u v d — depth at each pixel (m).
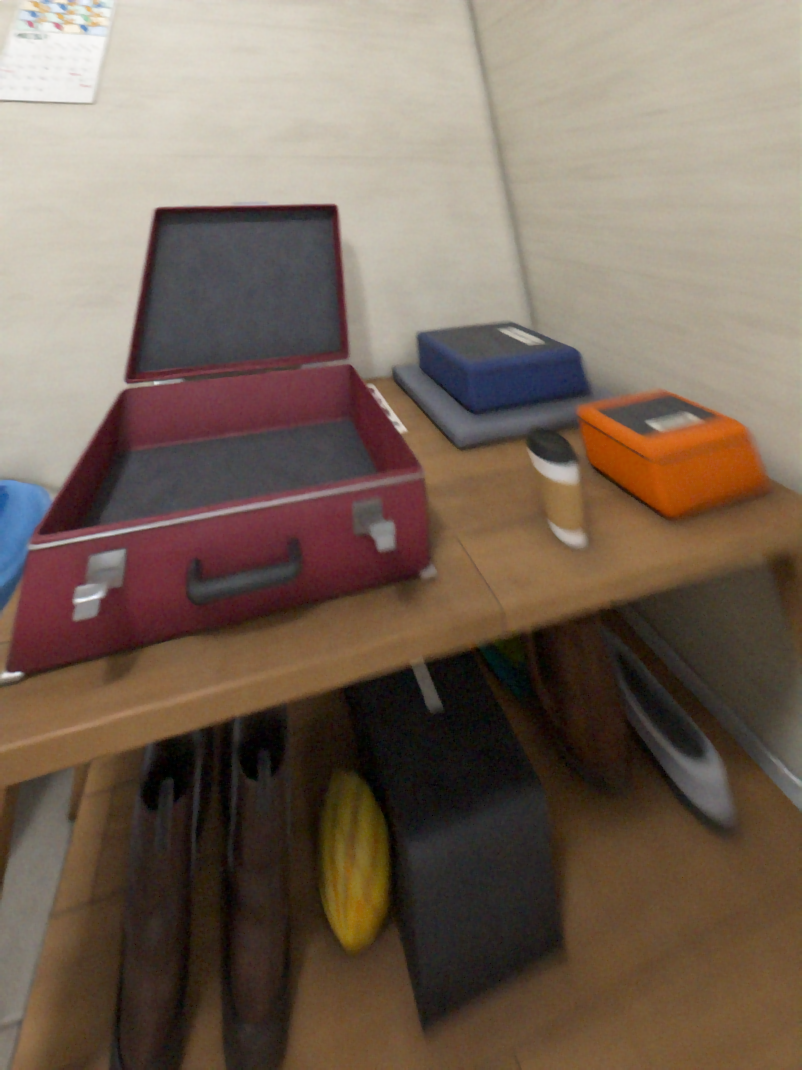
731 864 0.469
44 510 0.678
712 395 0.694
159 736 0.336
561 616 0.427
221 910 0.444
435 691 0.549
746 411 0.648
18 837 0.573
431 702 0.537
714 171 0.711
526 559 0.473
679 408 0.649
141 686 0.355
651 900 0.446
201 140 1.105
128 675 0.363
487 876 0.423
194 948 0.422
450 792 0.456
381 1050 0.370
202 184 1.061
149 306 0.826
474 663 0.581
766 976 0.402
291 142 1.162
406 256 1.109
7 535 0.693
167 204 1.023
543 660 0.599
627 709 0.588
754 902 0.444
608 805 0.516
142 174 1.037
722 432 0.590
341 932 0.414
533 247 1.132
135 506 0.553
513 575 0.453
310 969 0.409
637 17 0.869
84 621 0.382
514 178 1.227
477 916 0.411
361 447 0.676
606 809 0.513
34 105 1.043
